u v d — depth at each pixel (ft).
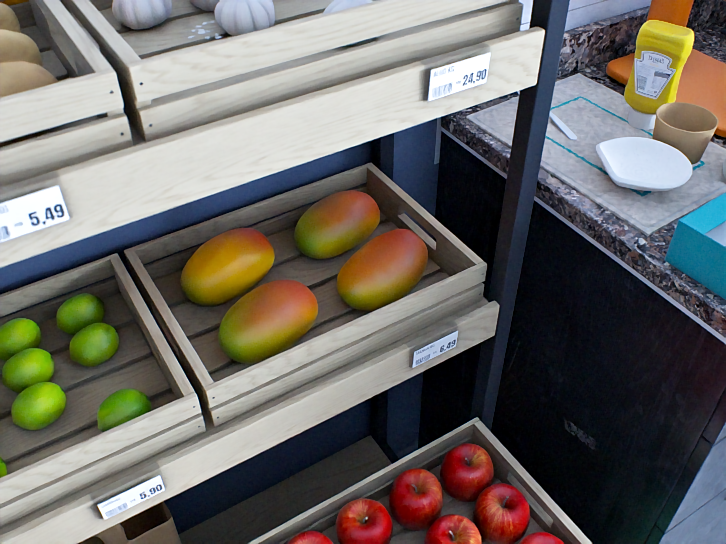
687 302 2.684
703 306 2.624
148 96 1.736
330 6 2.128
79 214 1.726
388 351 2.820
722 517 3.915
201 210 3.202
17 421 2.501
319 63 1.945
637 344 3.023
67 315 2.822
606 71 3.843
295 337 2.748
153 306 2.837
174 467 2.473
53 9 1.932
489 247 3.721
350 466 4.865
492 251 3.710
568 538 3.093
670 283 2.723
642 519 3.429
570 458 3.780
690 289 2.653
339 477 4.803
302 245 3.150
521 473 3.266
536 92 2.360
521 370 3.884
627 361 3.116
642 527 3.452
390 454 5.000
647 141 3.182
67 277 2.920
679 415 2.957
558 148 3.328
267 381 2.609
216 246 2.942
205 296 2.915
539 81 2.333
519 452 4.228
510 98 3.703
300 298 2.757
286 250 3.292
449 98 2.163
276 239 3.351
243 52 1.805
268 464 4.636
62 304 2.858
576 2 3.710
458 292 2.940
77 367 2.785
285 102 1.887
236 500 4.679
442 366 4.694
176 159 1.782
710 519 3.755
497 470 3.436
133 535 3.992
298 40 1.869
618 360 3.165
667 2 3.599
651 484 3.276
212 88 1.831
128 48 1.747
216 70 1.793
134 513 2.501
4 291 2.905
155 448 2.490
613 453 3.441
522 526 3.096
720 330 2.596
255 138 1.872
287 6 2.390
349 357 2.794
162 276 3.170
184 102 1.796
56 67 2.079
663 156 3.147
